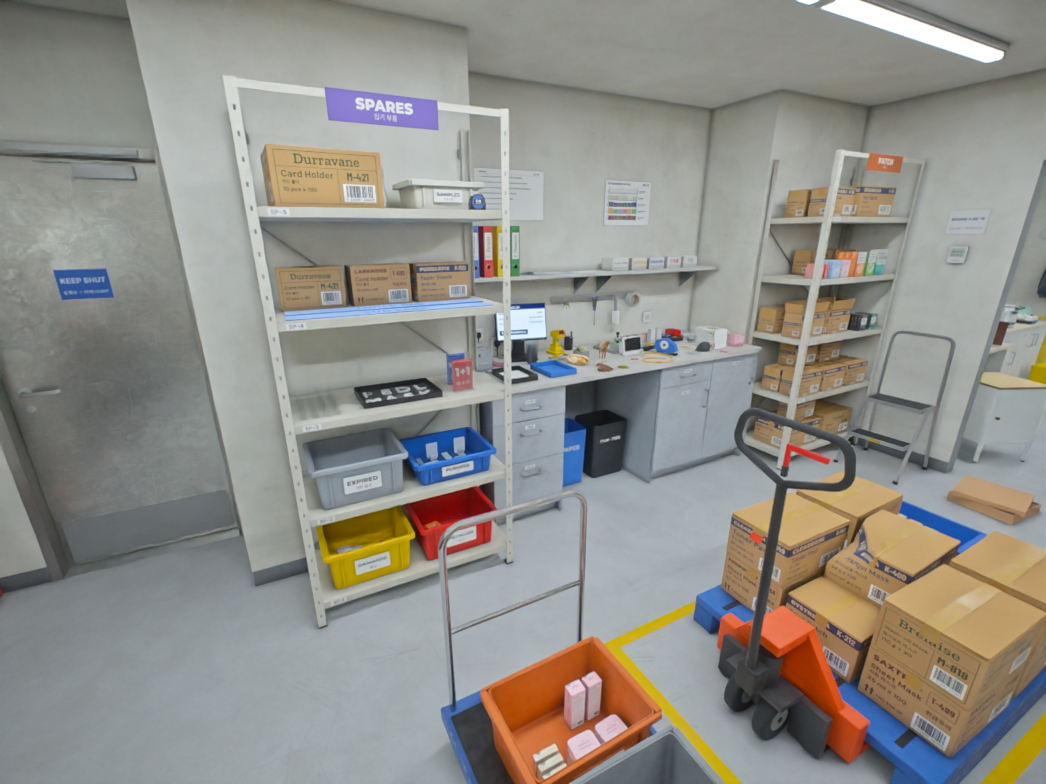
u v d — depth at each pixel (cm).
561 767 132.1
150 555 267.9
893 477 345.4
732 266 363.4
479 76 275.8
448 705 162.4
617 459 353.3
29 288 219.9
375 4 193.1
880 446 385.6
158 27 170.0
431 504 268.8
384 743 166.8
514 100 288.8
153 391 253.2
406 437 258.5
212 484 279.3
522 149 299.6
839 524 197.3
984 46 232.2
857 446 396.5
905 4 198.1
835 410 384.8
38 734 171.2
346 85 200.8
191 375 259.1
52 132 203.3
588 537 280.1
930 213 334.6
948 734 145.8
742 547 204.3
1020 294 673.0
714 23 213.8
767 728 161.9
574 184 322.9
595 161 325.4
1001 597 156.8
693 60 258.4
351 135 206.8
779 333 354.2
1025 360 522.4
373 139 211.1
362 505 211.5
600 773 120.7
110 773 158.3
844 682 171.9
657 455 333.5
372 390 229.3
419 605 229.5
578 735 143.4
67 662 200.4
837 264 322.8
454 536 241.5
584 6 196.7
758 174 333.8
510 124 291.8
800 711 160.9
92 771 159.0
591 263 346.9
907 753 148.3
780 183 335.6
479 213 196.8
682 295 397.0
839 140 351.2
